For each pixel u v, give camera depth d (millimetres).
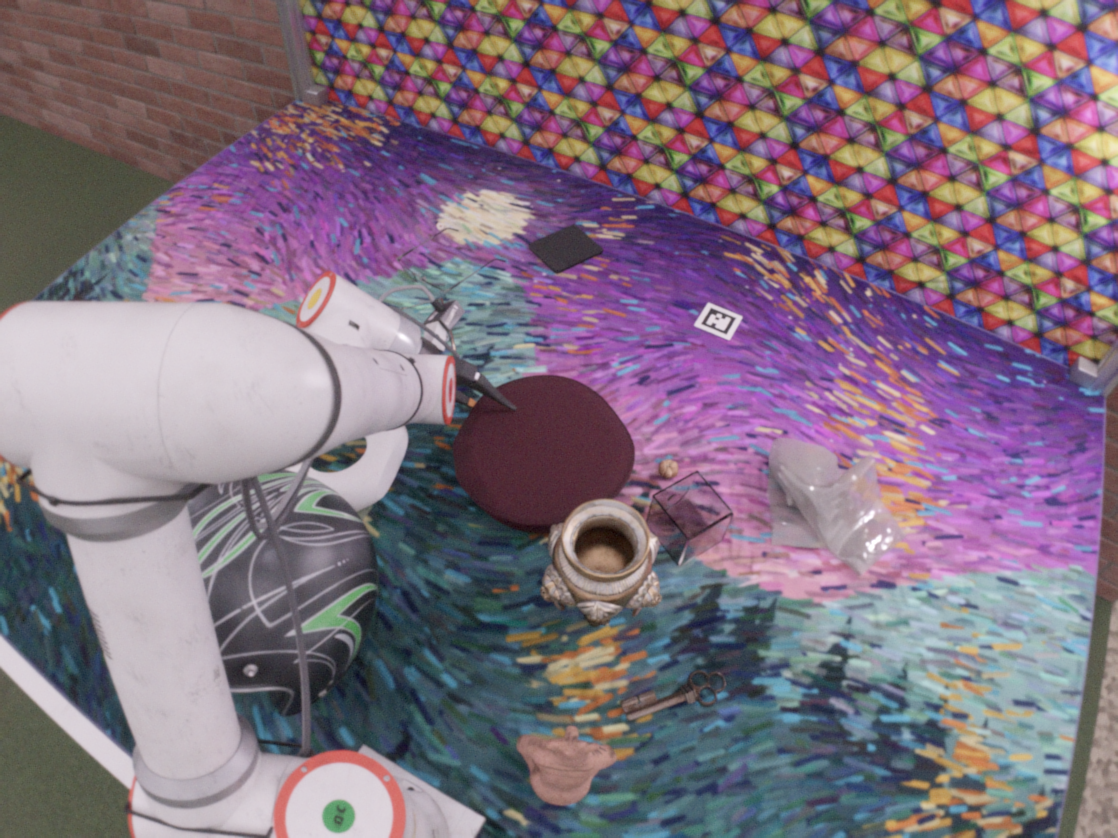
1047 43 902
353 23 1493
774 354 1232
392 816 585
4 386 399
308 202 1442
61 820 1366
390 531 1003
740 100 1228
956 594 970
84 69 2512
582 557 932
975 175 1107
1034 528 1038
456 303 1008
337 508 792
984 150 1070
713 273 1349
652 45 1230
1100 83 898
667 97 1292
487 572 973
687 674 898
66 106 2786
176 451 413
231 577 676
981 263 1210
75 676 845
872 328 1282
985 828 775
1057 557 1008
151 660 499
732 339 1248
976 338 1282
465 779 810
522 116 1477
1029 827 772
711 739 848
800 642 926
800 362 1223
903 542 1020
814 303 1313
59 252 2507
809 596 966
